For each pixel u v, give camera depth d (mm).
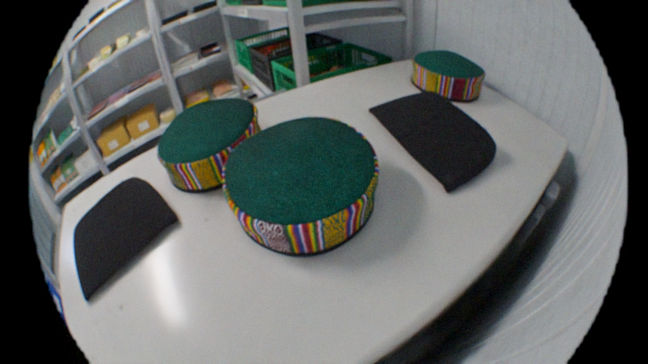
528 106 615
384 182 414
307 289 298
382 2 751
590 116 395
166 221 363
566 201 564
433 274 297
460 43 738
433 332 953
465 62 573
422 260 313
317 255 330
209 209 396
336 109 583
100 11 960
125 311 258
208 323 264
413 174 423
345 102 604
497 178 402
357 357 235
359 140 369
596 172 284
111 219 333
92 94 1673
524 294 322
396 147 475
